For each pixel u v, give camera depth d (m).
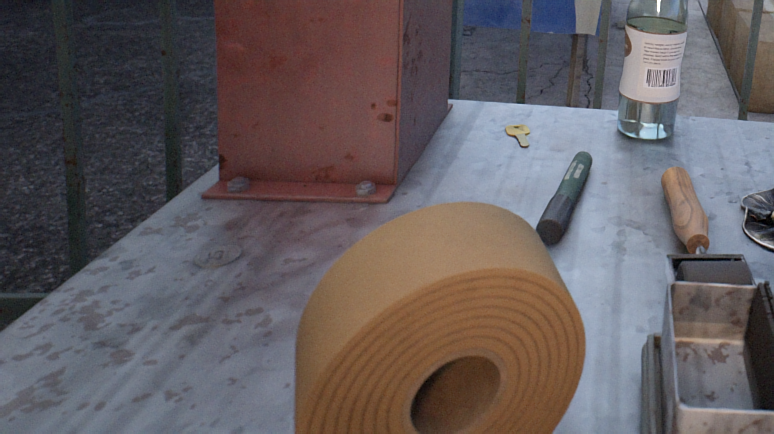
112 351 0.420
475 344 0.325
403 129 0.600
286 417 0.385
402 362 0.310
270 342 0.432
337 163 0.592
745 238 0.586
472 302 0.319
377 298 0.307
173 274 0.483
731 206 0.634
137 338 0.430
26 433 0.370
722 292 0.414
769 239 0.585
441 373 0.364
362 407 0.307
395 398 0.313
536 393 0.348
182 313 0.450
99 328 0.435
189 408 0.387
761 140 0.782
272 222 0.545
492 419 0.340
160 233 0.523
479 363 0.360
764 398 0.363
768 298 0.392
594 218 0.589
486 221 0.355
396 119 0.588
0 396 0.389
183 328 0.439
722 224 0.603
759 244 0.578
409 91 0.605
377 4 0.563
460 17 1.123
